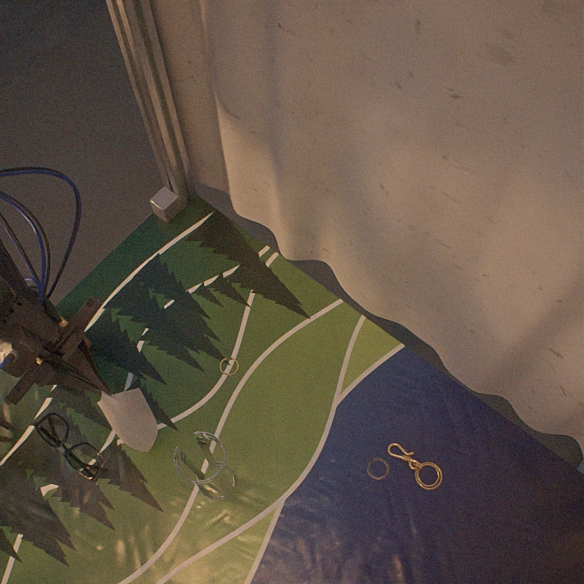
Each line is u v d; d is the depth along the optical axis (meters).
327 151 0.774
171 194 1.032
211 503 0.894
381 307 0.959
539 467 0.904
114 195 2.070
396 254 0.814
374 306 0.967
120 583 0.860
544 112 0.508
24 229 2.033
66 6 2.497
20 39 2.436
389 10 0.531
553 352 0.762
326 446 0.920
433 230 0.735
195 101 0.883
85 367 0.723
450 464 0.908
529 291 0.683
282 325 0.989
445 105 0.562
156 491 0.902
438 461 0.910
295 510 0.889
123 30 0.736
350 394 0.947
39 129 2.181
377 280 0.895
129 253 1.037
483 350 0.840
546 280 0.646
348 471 0.907
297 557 0.867
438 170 0.643
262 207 1.003
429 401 0.941
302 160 0.795
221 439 0.927
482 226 0.681
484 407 0.936
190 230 1.050
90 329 0.991
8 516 0.893
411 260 0.813
